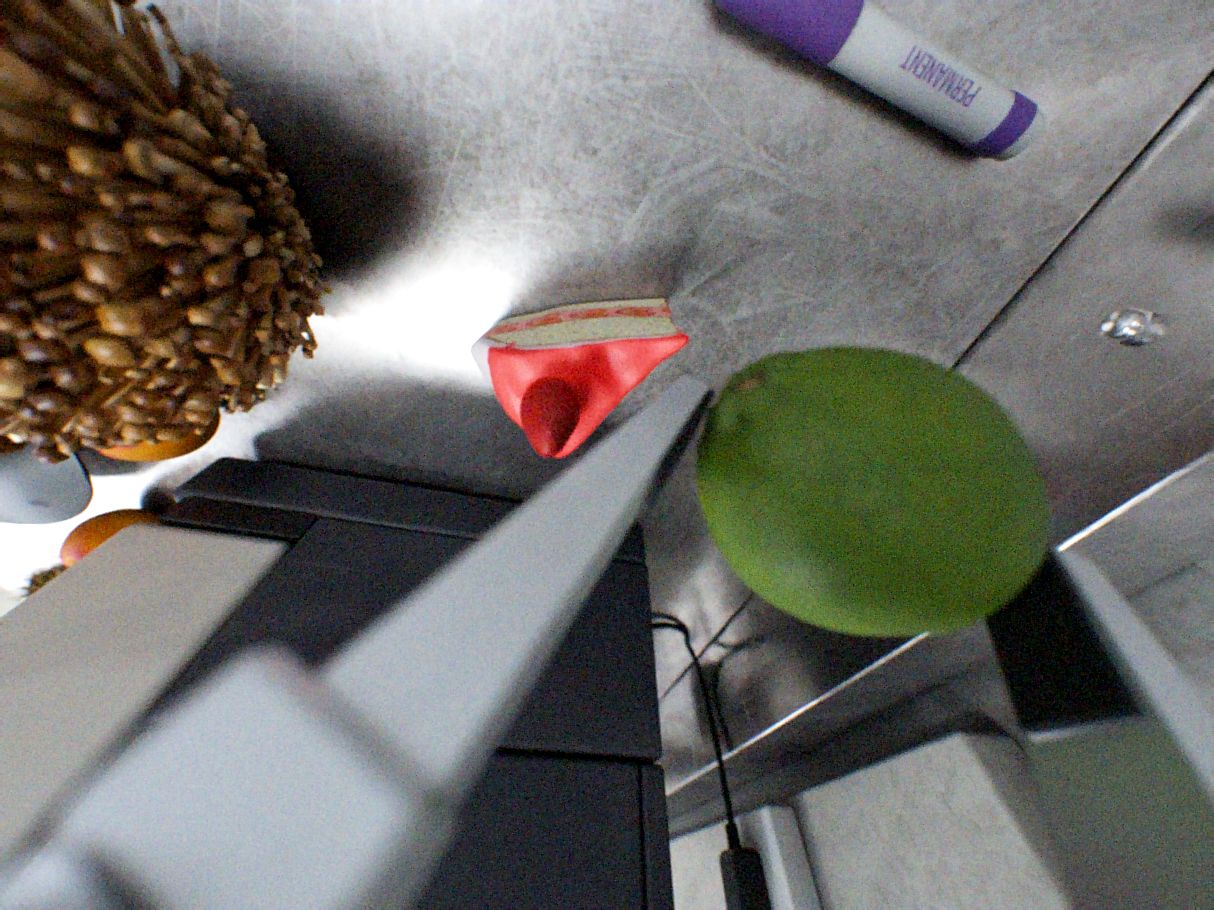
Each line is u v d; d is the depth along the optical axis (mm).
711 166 156
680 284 185
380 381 219
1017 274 181
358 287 186
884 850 226
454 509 252
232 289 111
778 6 117
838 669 250
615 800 155
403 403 228
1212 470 126
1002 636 70
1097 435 151
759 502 67
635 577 243
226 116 108
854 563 59
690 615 386
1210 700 151
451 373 215
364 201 164
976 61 136
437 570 215
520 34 133
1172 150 146
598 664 195
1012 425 62
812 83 140
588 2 128
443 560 221
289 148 153
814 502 60
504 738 162
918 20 130
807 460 61
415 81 140
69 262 86
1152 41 133
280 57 136
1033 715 60
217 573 187
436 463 258
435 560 220
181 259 90
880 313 193
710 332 200
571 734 169
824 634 268
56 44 82
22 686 140
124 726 139
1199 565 159
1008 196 162
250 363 129
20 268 77
